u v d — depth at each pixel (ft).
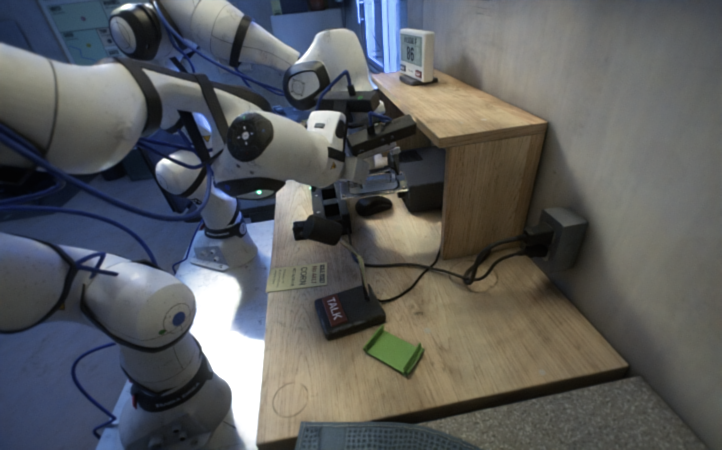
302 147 1.588
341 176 2.002
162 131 6.147
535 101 2.064
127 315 1.480
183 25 2.297
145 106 1.290
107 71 1.203
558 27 1.785
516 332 1.885
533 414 1.525
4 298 1.192
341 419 1.584
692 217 1.284
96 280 1.601
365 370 1.779
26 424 4.850
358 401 1.647
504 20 2.237
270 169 1.549
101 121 1.113
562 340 1.818
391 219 2.934
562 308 1.991
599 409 1.517
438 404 1.600
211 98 1.590
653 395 1.544
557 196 2.009
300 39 9.976
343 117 1.879
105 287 1.560
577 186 1.838
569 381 1.664
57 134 1.029
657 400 1.525
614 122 1.548
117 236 8.871
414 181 2.876
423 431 1.499
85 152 1.110
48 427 4.783
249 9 10.821
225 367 2.606
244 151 1.465
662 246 1.419
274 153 1.480
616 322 1.727
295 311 2.163
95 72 1.159
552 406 1.545
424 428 1.509
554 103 1.907
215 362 2.652
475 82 2.756
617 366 1.673
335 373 1.781
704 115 1.189
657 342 1.516
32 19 10.123
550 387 1.667
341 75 1.904
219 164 1.685
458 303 2.094
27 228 9.685
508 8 2.174
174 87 1.446
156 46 2.407
